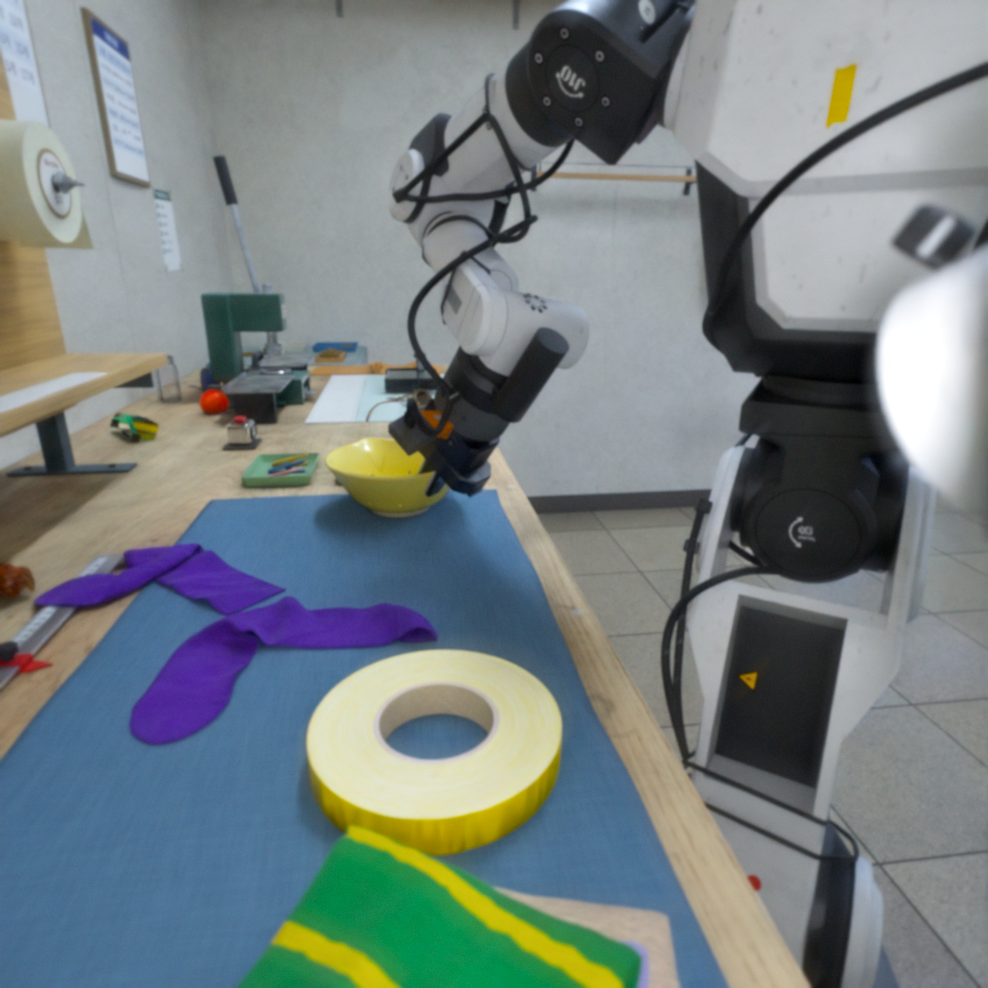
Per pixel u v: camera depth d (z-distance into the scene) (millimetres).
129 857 361
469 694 465
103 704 485
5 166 725
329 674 522
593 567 2568
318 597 643
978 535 2929
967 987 1086
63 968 306
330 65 2424
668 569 2558
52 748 441
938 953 1138
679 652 570
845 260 452
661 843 371
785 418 534
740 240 465
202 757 434
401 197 729
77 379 766
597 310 2860
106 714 474
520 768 391
